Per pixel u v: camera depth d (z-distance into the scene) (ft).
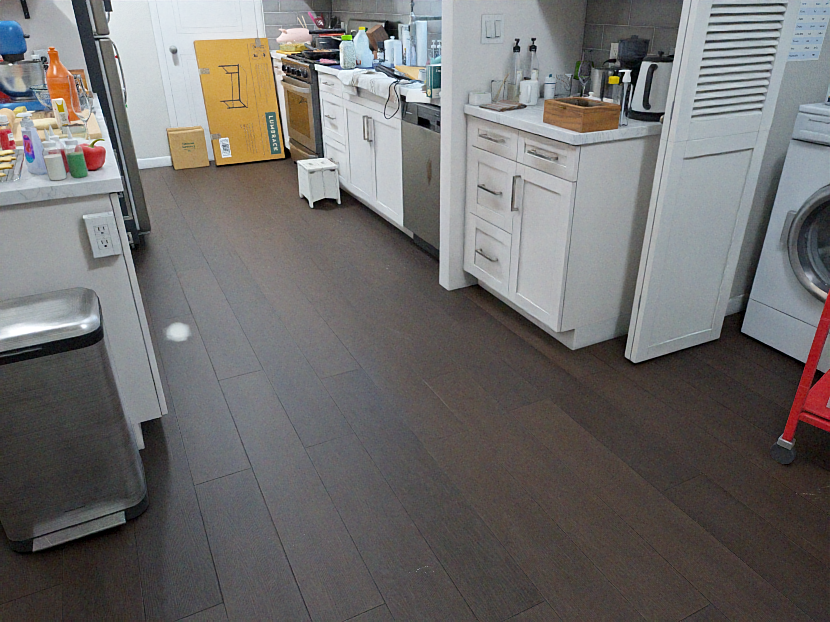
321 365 8.363
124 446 5.611
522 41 9.198
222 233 13.059
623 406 7.476
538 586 5.216
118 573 5.369
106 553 5.564
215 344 8.892
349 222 13.623
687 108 6.820
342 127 14.112
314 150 15.695
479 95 8.961
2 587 5.251
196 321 9.527
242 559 5.492
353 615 4.986
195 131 17.704
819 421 6.120
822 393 6.439
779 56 7.094
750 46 6.937
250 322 9.483
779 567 5.367
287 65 16.370
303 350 8.721
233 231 13.165
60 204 5.529
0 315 5.097
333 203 14.880
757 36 6.842
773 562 5.415
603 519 5.874
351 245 12.369
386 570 5.374
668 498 6.110
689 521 5.842
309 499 6.139
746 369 8.185
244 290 10.518
